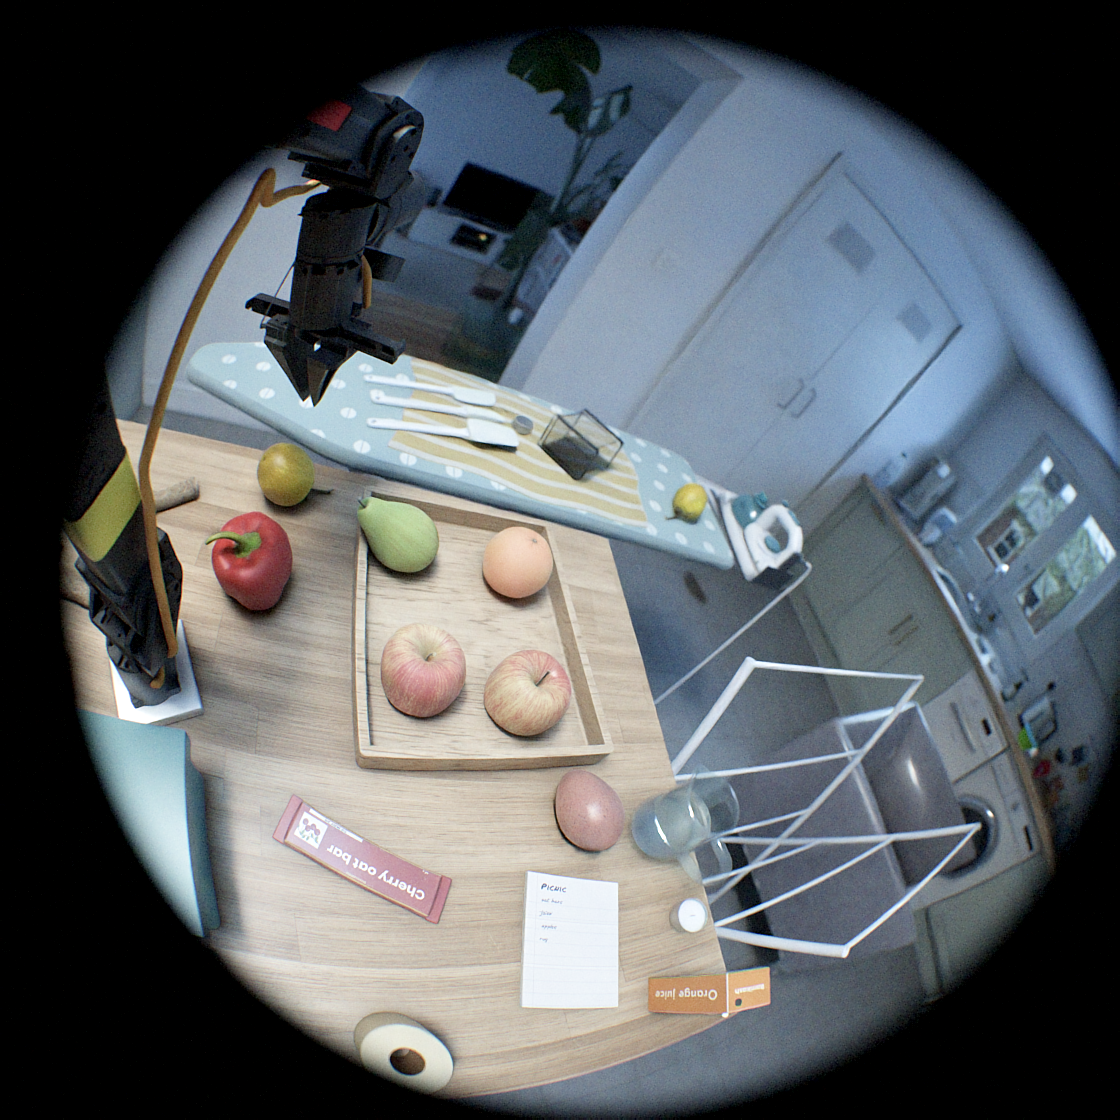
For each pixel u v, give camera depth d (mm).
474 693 453
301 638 387
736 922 1364
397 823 337
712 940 396
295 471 420
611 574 689
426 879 304
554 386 1851
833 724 1124
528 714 409
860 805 998
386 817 335
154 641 212
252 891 226
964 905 1457
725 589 2678
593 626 606
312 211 213
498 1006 266
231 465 438
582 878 387
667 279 1570
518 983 289
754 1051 982
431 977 259
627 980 330
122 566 168
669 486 1035
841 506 2756
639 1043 283
